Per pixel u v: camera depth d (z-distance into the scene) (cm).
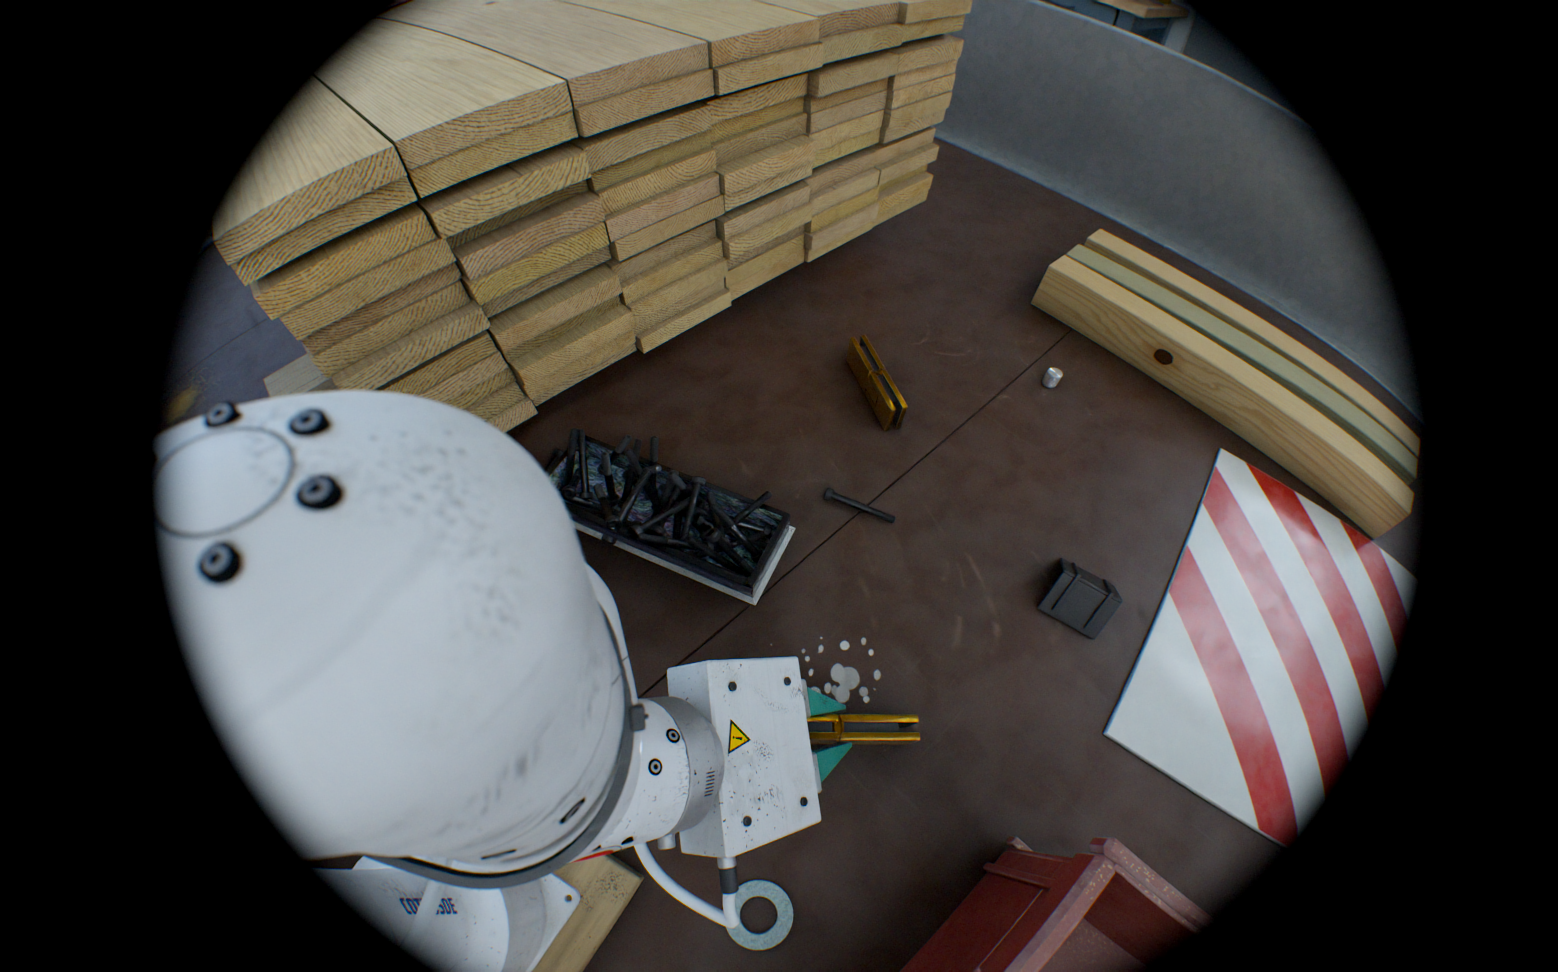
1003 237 86.8
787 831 32.3
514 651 7.0
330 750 5.2
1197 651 48.9
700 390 65.7
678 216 50.3
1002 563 54.1
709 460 60.0
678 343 70.1
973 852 39.9
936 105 65.1
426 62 39.1
